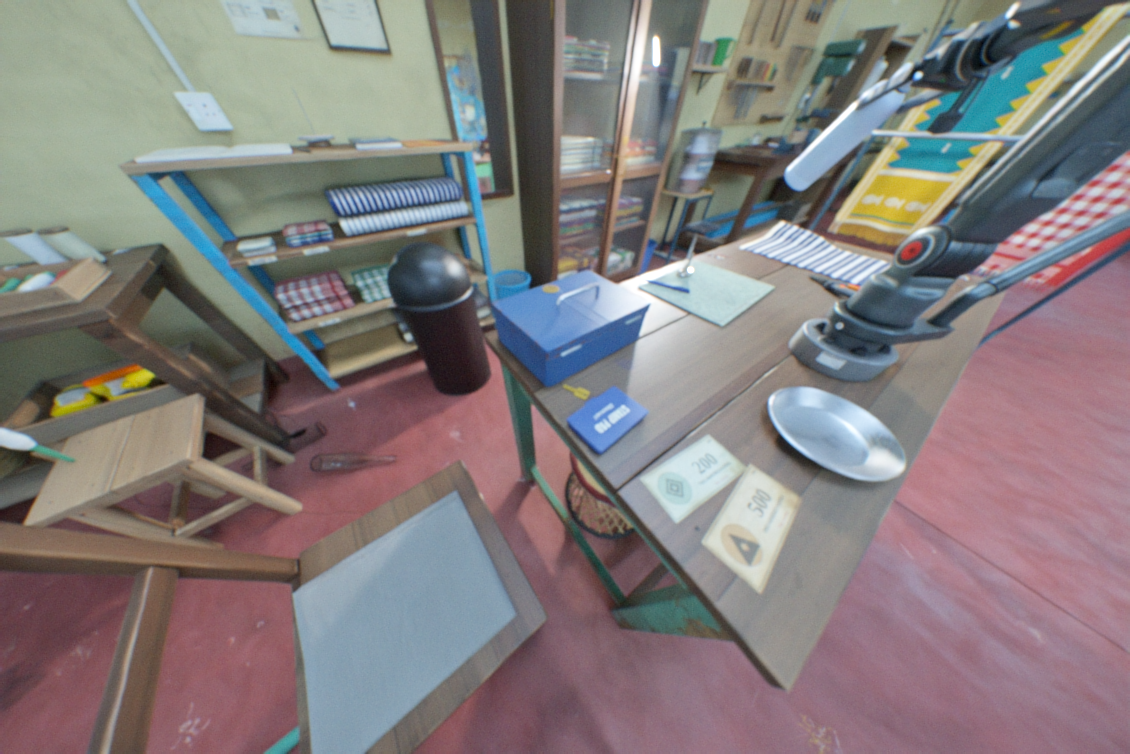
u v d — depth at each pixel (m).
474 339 1.295
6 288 0.726
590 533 0.997
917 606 0.852
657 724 0.689
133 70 0.833
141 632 0.321
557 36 1.058
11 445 0.627
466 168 1.194
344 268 1.437
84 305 0.716
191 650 0.782
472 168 1.196
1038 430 1.315
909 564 0.930
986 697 0.721
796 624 0.261
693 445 0.398
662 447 0.397
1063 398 1.460
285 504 0.999
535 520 1.028
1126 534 0.996
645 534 0.334
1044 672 0.753
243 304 1.300
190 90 0.898
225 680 0.742
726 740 0.672
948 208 4.008
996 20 0.369
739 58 1.990
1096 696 0.722
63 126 0.826
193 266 1.140
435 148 1.084
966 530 1.005
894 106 0.517
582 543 0.848
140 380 1.017
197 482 1.002
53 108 0.802
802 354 0.524
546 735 0.677
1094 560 0.939
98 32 0.775
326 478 1.144
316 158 0.925
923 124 1.311
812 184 3.671
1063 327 1.929
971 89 0.403
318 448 1.244
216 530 1.004
